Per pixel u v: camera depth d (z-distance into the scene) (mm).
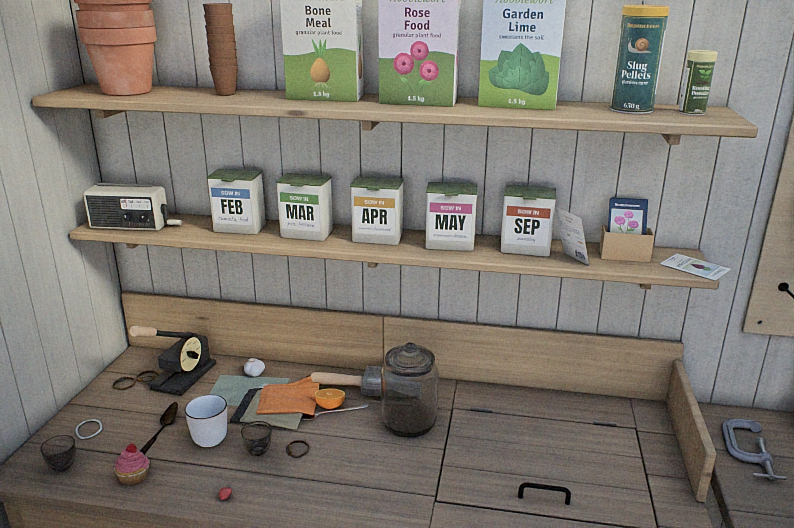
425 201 1547
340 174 1558
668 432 1509
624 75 1261
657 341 1563
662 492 1335
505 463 1409
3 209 1363
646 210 1425
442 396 1631
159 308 1773
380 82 1336
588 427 1522
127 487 1338
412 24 1282
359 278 1656
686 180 1425
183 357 1631
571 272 1371
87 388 1652
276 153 1566
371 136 1509
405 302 1660
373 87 1465
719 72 1331
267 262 1685
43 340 1511
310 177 1497
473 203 1411
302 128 1530
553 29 1247
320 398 1552
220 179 1495
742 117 1251
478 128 1459
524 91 1303
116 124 1609
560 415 1565
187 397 1621
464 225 1432
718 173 1407
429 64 1305
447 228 1439
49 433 1491
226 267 1712
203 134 1580
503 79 1303
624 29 1241
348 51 1336
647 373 1594
